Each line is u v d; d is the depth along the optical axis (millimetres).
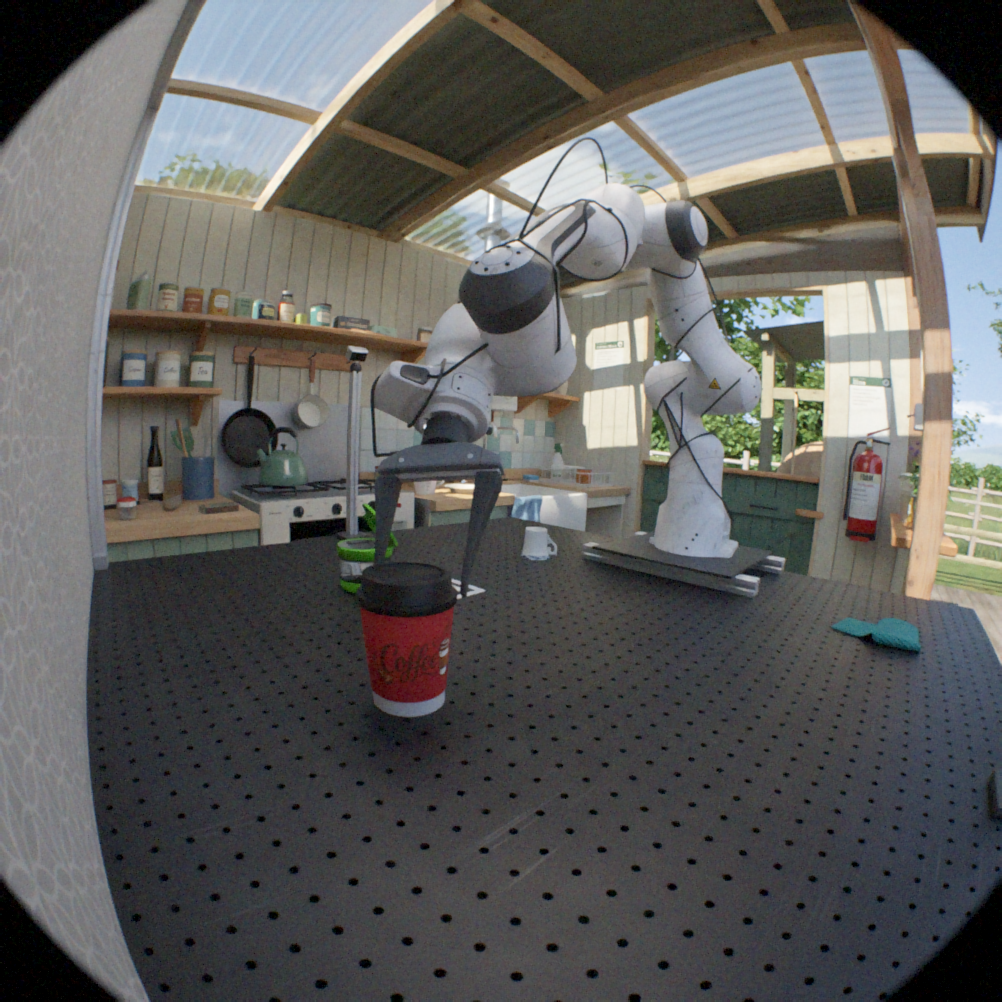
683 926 177
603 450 2869
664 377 907
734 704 411
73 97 103
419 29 804
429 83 1171
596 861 233
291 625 560
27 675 148
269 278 1698
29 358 188
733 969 142
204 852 200
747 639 570
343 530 1704
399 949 165
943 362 899
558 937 178
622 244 570
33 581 198
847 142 1139
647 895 203
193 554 836
